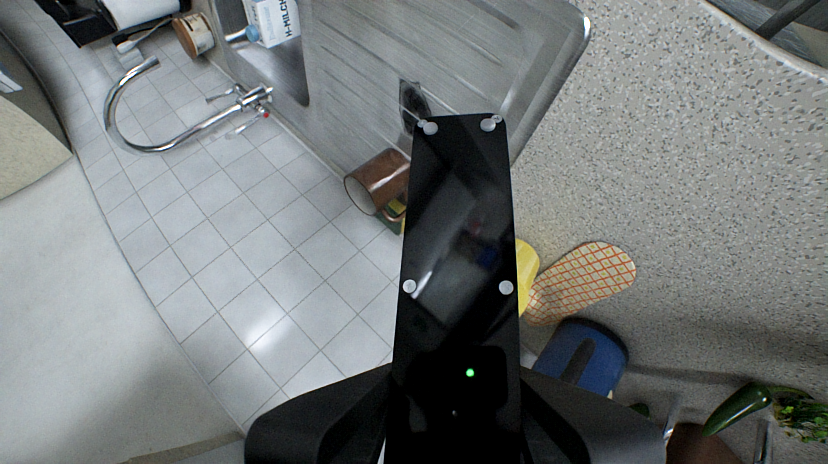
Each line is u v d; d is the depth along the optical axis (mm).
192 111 755
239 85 688
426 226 136
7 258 507
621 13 182
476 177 141
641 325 365
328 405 80
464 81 330
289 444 63
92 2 719
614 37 198
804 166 147
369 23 360
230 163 704
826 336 189
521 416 105
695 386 347
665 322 332
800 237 169
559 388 90
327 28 417
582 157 289
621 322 390
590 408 72
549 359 415
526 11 230
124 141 493
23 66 715
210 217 638
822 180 145
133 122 710
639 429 58
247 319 566
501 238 127
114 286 543
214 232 626
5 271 495
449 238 132
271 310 581
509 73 288
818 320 187
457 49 309
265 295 591
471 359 111
